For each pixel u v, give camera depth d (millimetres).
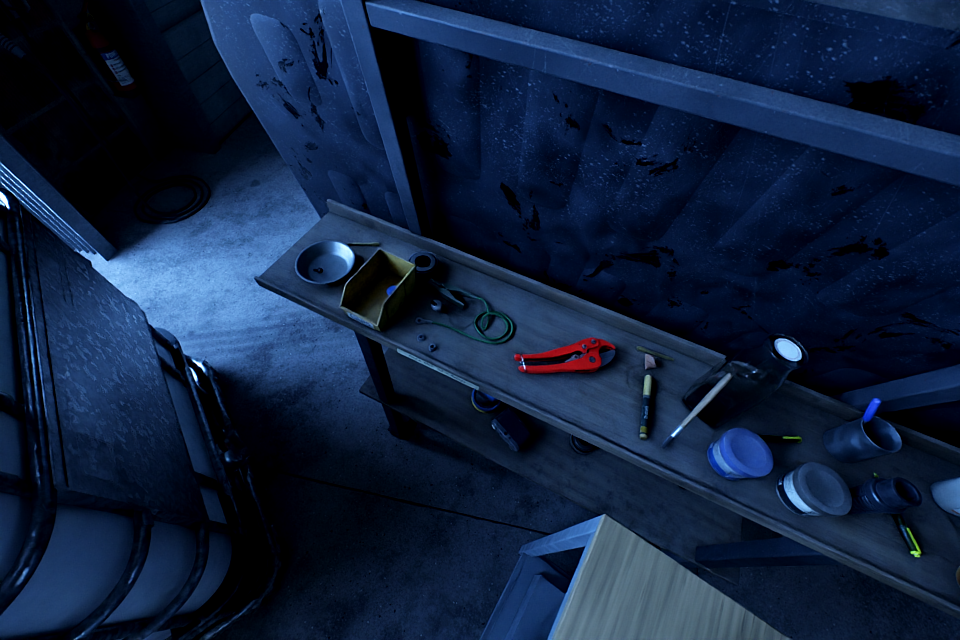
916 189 440
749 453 664
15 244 792
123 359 934
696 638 557
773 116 396
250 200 2319
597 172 621
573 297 877
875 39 353
